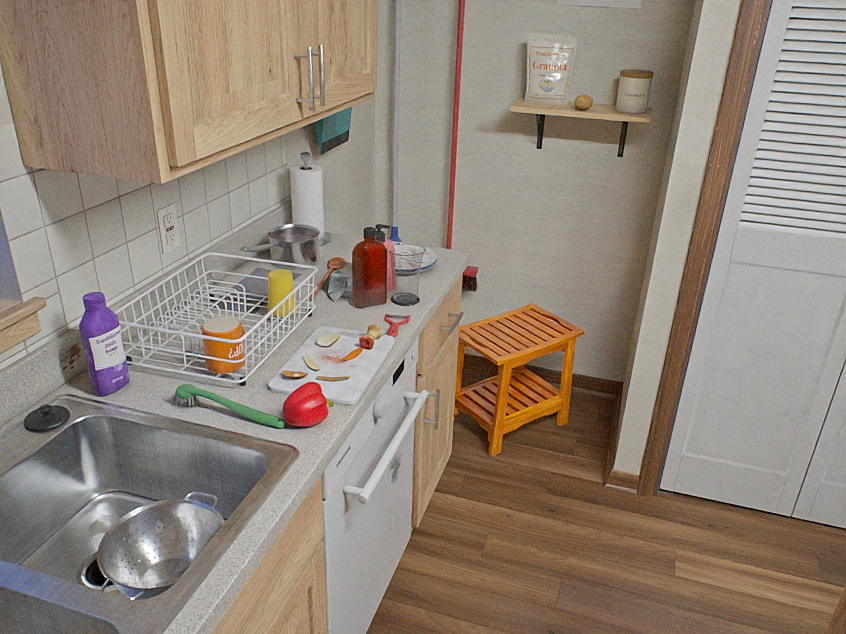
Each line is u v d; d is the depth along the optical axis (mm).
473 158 2932
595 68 2643
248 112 1430
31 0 1160
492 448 2747
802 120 1966
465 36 2737
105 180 1525
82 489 1408
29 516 1284
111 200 1554
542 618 2088
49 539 1330
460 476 2661
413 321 1792
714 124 2008
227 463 1332
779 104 1975
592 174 2811
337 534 1520
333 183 2683
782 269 2153
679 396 2397
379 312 1833
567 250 2977
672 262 2211
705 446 2483
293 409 1332
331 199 2690
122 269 1623
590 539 2386
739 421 2404
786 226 2106
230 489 1360
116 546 1225
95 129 1229
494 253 3084
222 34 1303
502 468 2712
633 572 2260
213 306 1820
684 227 2155
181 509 1291
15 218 1317
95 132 1232
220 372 1490
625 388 2791
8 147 1277
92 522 1382
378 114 2978
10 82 1242
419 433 2065
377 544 1845
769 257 2145
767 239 2125
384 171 3079
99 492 1441
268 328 1694
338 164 2699
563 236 2956
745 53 1899
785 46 1905
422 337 1922
